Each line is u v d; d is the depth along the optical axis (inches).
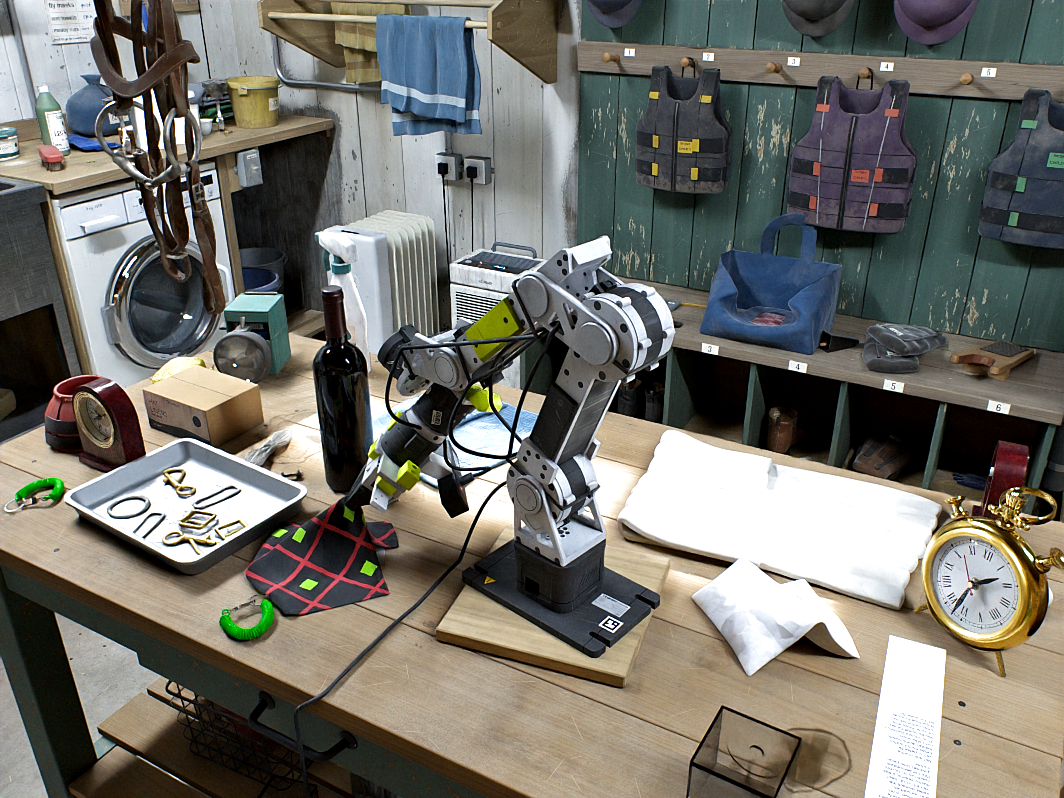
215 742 64.17
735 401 124.29
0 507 50.81
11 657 56.68
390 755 39.38
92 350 112.14
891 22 97.41
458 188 133.72
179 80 39.64
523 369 120.05
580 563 40.34
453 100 110.86
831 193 102.48
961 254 102.97
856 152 99.19
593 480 40.29
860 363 99.47
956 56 95.66
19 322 116.57
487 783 34.49
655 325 33.87
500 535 47.08
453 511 44.76
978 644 39.39
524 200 129.04
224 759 62.83
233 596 43.85
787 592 41.00
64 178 104.12
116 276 112.00
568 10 115.07
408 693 38.17
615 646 39.64
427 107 112.78
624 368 33.73
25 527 49.06
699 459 53.49
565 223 127.21
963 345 103.96
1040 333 102.14
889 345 96.90
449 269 140.38
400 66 112.83
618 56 112.48
